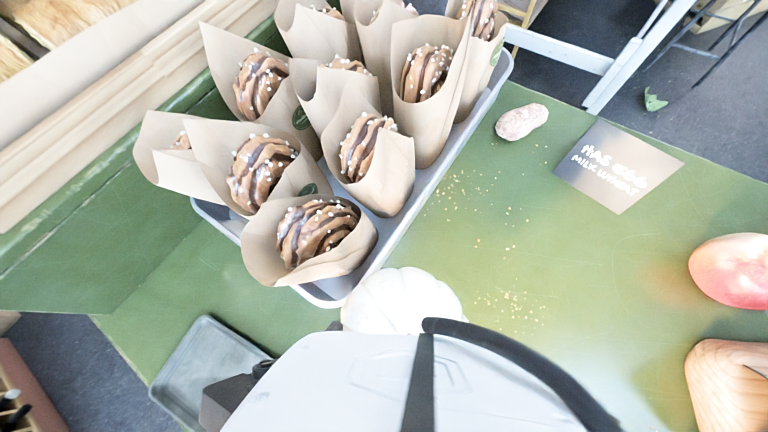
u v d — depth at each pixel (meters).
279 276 0.245
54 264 0.284
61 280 0.297
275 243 0.262
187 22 0.277
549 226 0.364
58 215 0.265
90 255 0.308
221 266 0.381
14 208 0.247
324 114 0.278
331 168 0.262
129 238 0.334
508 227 0.368
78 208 0.277
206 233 0.402
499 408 0.073
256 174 0.245
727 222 0.348
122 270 0.347
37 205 0.258
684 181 0.372
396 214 0.385
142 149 0.267
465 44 0.262
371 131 0.243
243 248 0.222
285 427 0.063
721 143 1.374
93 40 0.242
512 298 0.335
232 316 0.354
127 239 0.333
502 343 0.097
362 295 0.198
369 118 0.253
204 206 0.357
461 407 0.072
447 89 0.279
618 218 0.361
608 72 1.222
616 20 1.750
